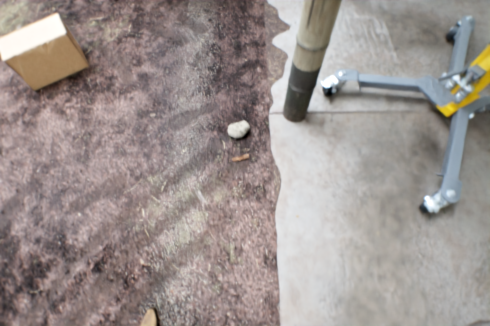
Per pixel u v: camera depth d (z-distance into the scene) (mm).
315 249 958
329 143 1143
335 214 1011
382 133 1159
